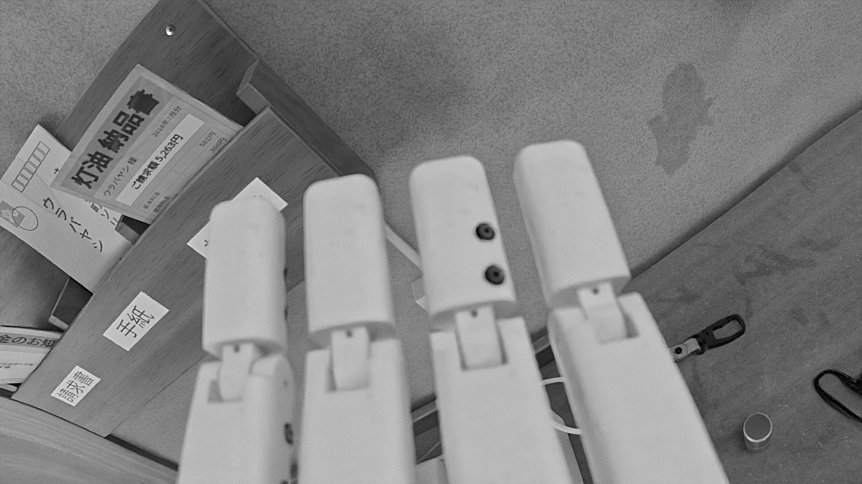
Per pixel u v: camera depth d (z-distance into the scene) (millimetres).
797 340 376
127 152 259
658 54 382
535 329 588
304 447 60
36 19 257
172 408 555
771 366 381
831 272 385
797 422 337
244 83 281
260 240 83
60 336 365
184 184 308
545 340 568
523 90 385
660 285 514
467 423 60
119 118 236
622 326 71
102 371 392
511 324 74
